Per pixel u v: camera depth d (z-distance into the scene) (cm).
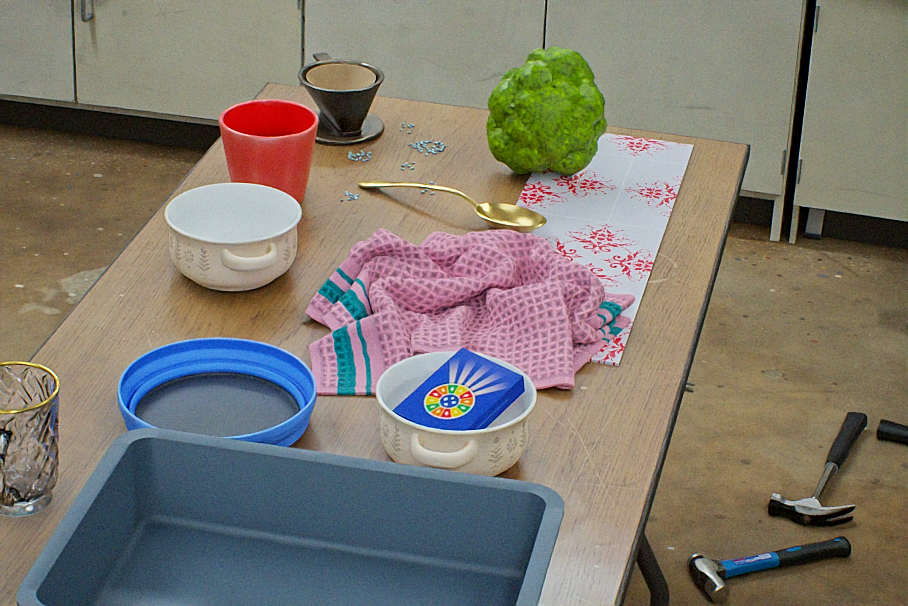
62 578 154.5
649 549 262.1
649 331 205.4
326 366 196.1
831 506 313.5
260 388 191.9
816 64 374.5
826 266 386.0
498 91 232.4
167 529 170.9
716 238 224.7
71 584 156.3
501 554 166.9
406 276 205.9
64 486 176.5
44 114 426.6
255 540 170.1
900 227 392.4
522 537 165.9
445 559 168.0
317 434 185.9
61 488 176.2
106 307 205.3
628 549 171.8
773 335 361.2
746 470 321.9
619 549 171.8
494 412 179.4
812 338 360.8
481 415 177.8
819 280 380.7
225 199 215.9
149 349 198.2
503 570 167.2
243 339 193.6
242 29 398.5
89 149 419.9
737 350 355.9
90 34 406.7
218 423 185.7
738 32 375.4
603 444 186.3
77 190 402.4
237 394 190.5
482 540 166.8
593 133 232.5
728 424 334.0
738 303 371.3
